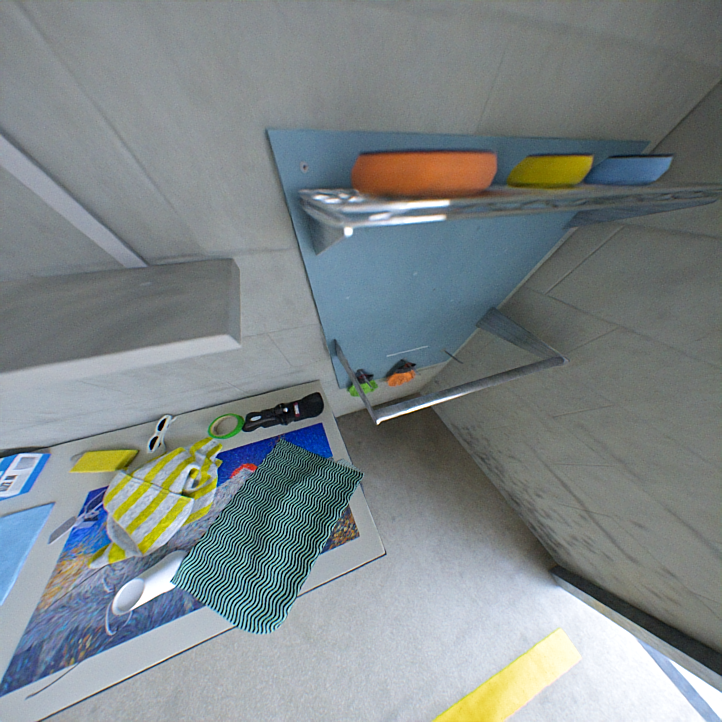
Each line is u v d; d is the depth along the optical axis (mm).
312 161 204
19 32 123
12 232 193
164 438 577
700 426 391
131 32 132
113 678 305
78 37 129
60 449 556
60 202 179
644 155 221
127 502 435
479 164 145
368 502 1069
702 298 338
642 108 268
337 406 1180
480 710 658
